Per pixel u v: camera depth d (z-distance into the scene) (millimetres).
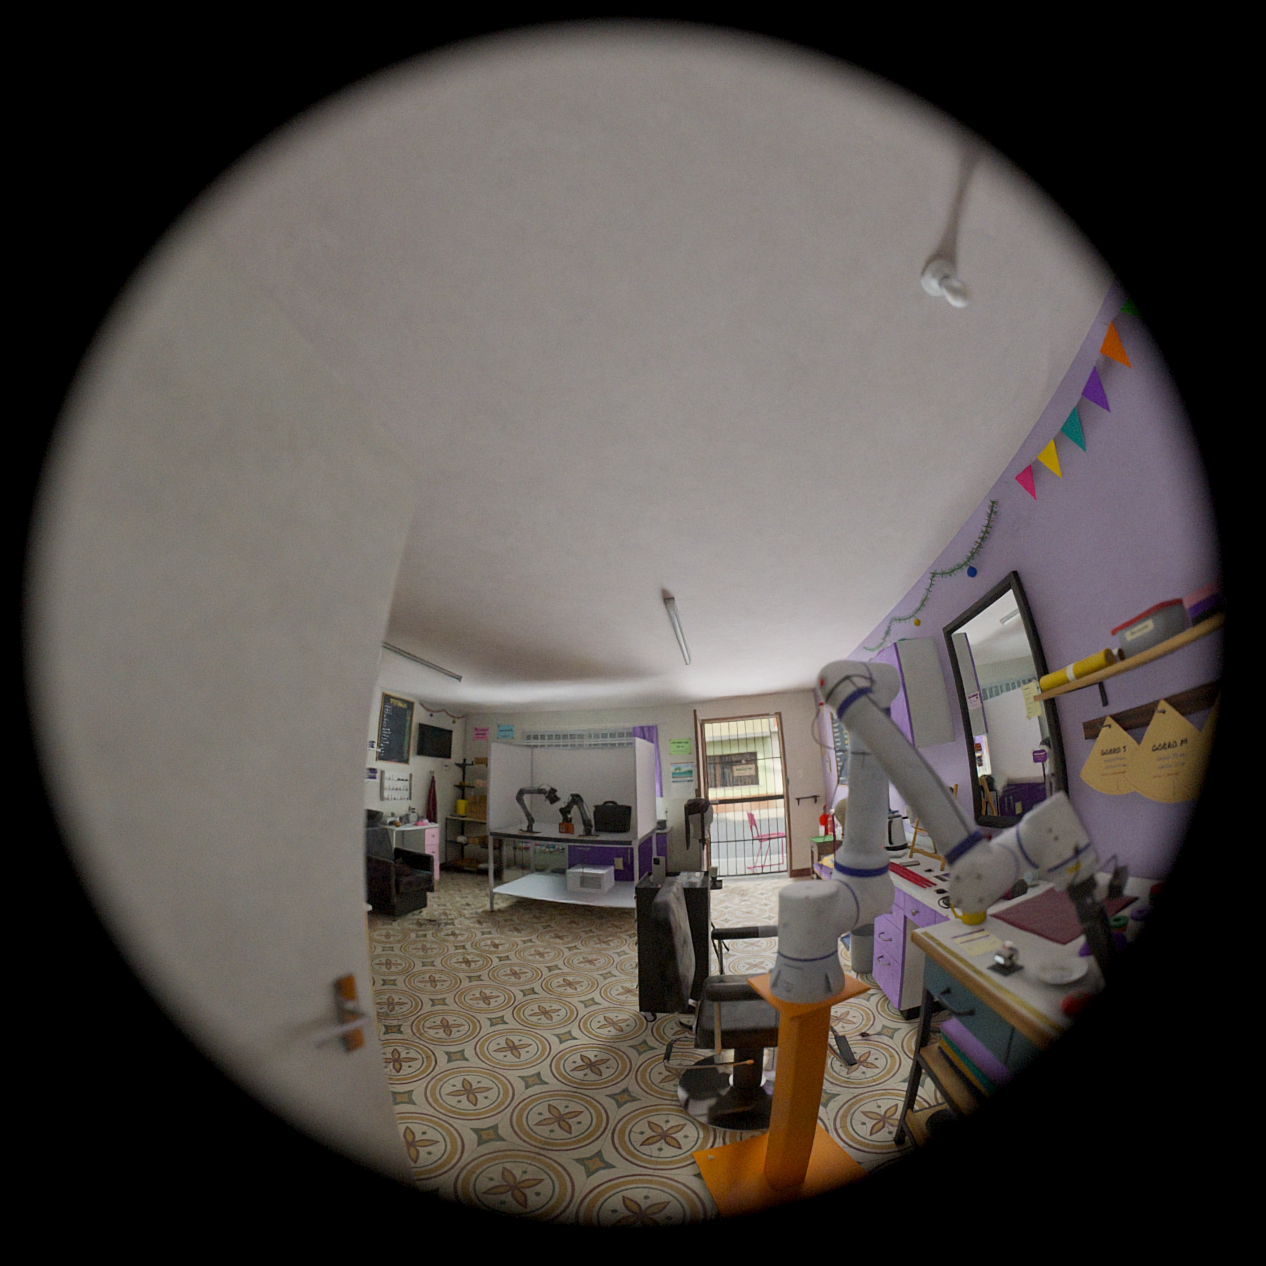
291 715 439
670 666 3465
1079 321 450
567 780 4524
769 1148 484
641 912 1735
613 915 3325
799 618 2483
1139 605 527
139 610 237
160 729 248
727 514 1470
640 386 939
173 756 257
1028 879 815
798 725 4724
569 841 3306
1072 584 807
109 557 198
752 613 2389
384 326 690
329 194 365
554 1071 1075
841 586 2046
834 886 780
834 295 648
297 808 414
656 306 724
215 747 315
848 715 809
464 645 2841
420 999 1514
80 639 164
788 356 825
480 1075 980
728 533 1591
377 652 630
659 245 587
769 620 2504
